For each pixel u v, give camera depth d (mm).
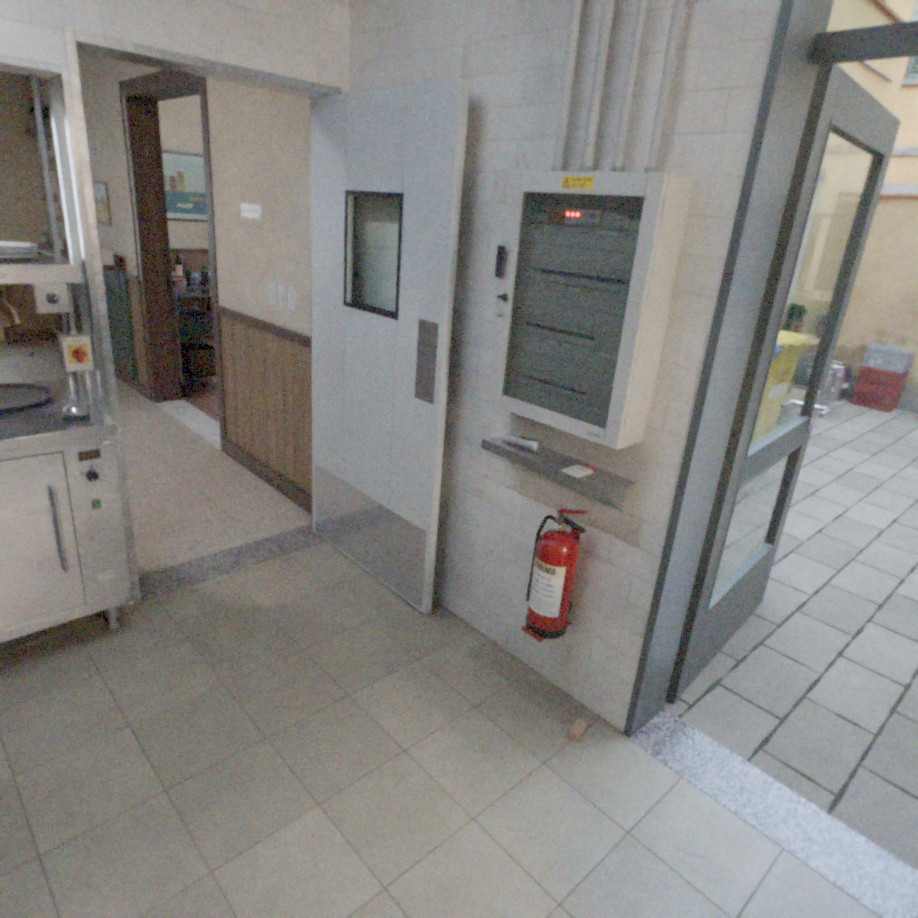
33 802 1856
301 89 2617
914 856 1904
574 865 1798
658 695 2322
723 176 1668
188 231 7937
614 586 2186
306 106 2977
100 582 2436
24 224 6799
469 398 2540
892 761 2249
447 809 1936
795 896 1760
